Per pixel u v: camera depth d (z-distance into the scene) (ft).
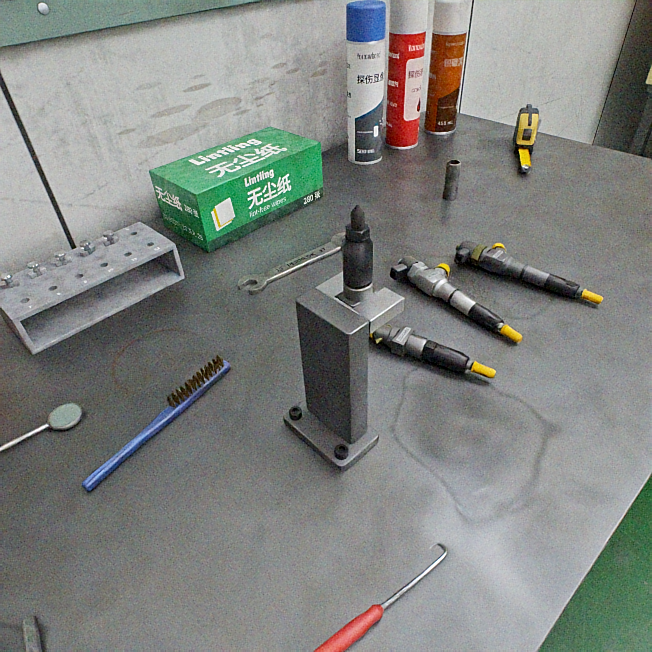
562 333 1.776
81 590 1.172
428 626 1.082
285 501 1.324
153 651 1.069
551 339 1.754
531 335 1.775
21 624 1.122
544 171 2.805
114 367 1.746
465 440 1.446
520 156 2.891
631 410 1.502
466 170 2.862
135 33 2.183
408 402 1.565
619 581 3.724
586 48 5.169
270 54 2.684
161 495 1.354
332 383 1.311
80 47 2.065
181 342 1.831
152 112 2.390
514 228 2.344
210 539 1.253
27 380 1.716
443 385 1.612
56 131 2.144
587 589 3.692
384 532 1.247
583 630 3.489
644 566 3.798
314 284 2.072
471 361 1.689
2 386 1.699
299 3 2.665
